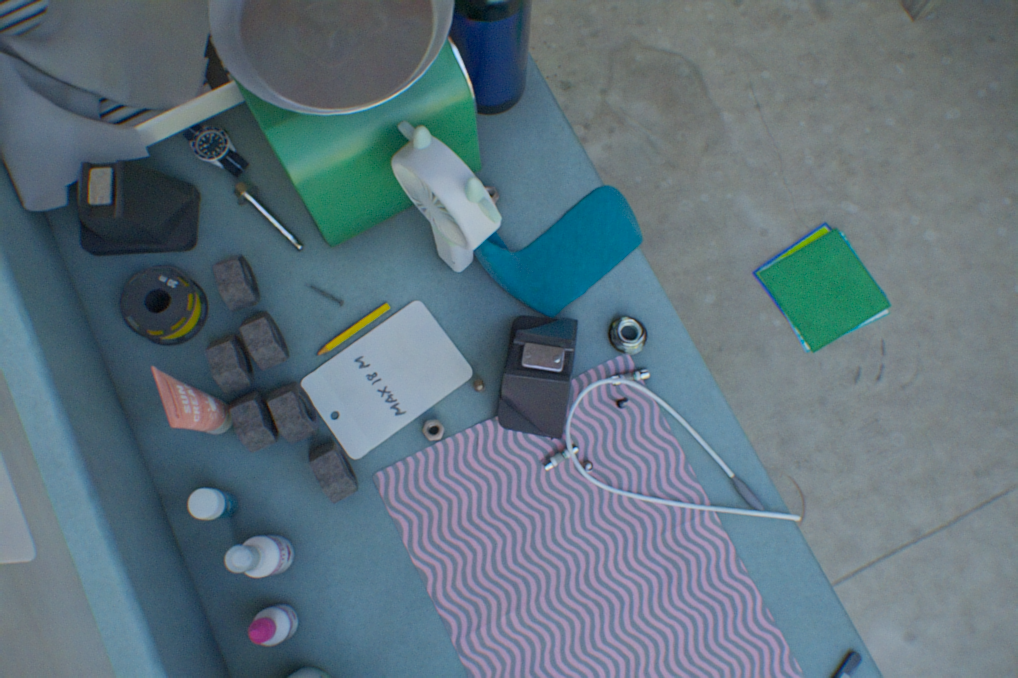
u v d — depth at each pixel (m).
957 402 1.676
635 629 0.783
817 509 1.630
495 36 0.751
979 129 1.808
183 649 0.701
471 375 0.837
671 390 0.835
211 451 0.824
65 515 0.673
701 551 0.799
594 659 0.777
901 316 1.716
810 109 1.821
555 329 0.776
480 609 0.788
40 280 0.777
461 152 0.826
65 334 0.774
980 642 1.574
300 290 0.860
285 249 0.870
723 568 0.796
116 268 0.866
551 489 0.812
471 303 0.856
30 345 0.706
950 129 1.809
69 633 0.566
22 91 0.824
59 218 0.879
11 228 0.769
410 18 0.695
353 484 0.780
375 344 0.844
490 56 0.782
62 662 0.542
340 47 0.689
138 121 0.881
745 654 0.778
